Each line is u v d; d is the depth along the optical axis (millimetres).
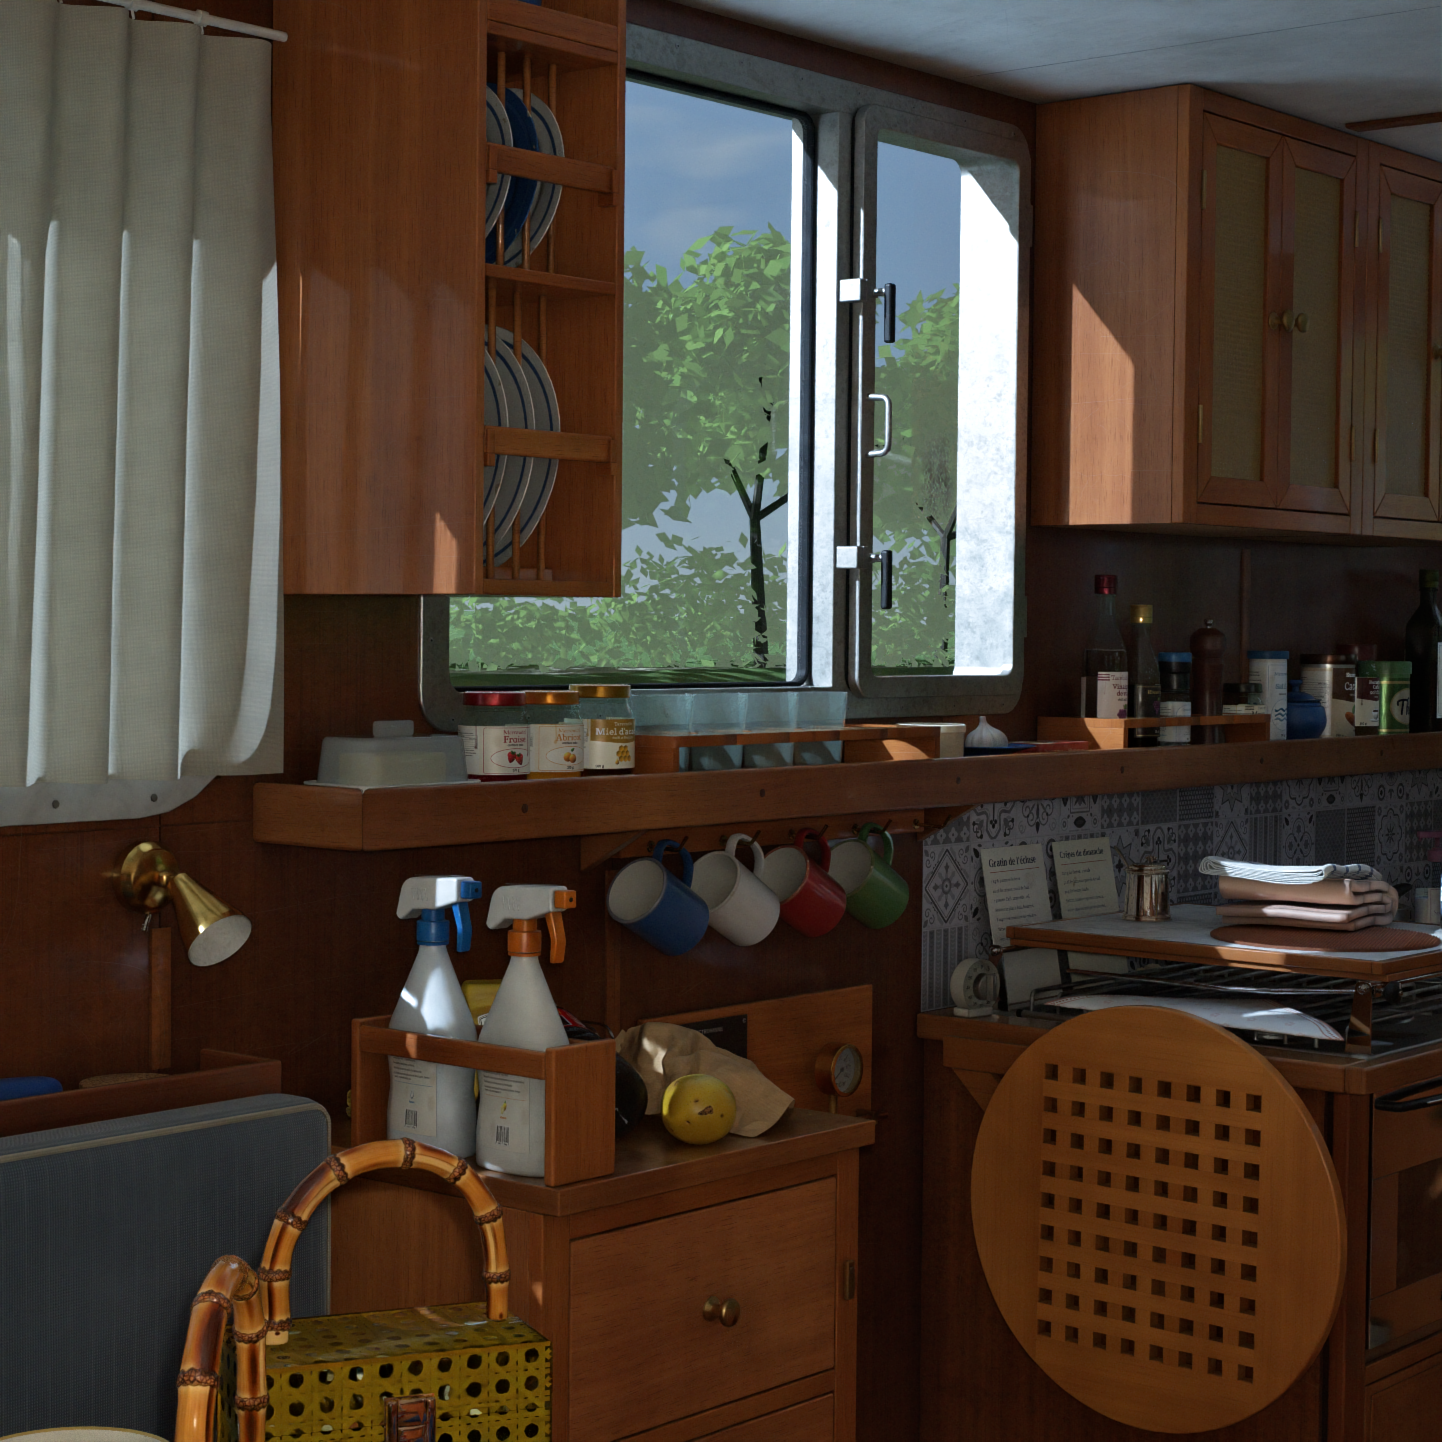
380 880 2786
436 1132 2522
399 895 2807
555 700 2837
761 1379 2654
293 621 2685
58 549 2444
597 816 2801
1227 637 4112
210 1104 2406
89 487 2438
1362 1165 3164
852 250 3353
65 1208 2221
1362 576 4448
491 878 2910
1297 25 3181
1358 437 3906
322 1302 2445
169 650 2513
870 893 3284
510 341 2639
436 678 2832
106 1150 2258
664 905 2985
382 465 2551
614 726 2896
